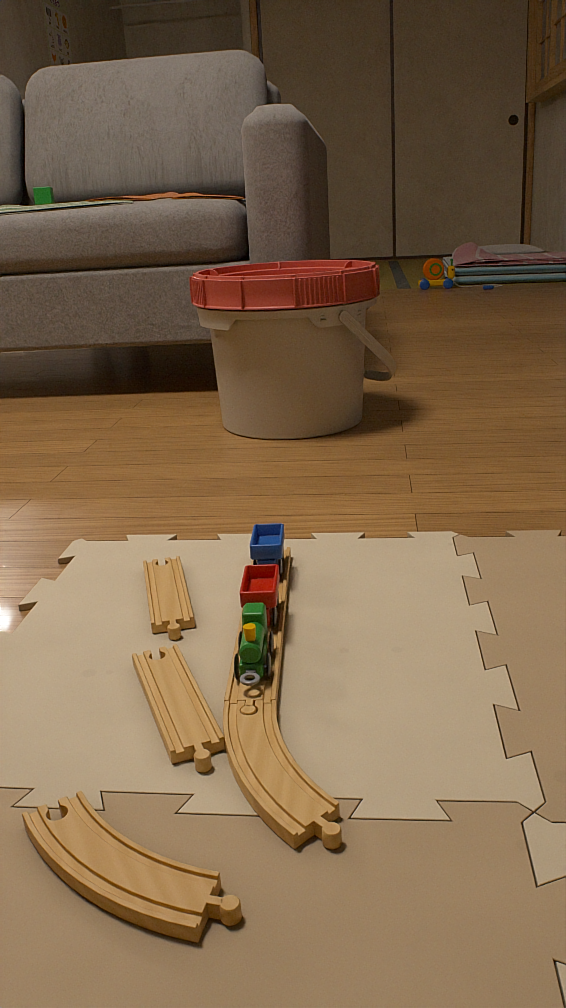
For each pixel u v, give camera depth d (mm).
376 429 1377
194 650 706
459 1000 380
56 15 4028
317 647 699
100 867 458
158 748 579
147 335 1664
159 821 508
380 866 463
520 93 4703
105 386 1848
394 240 5079
